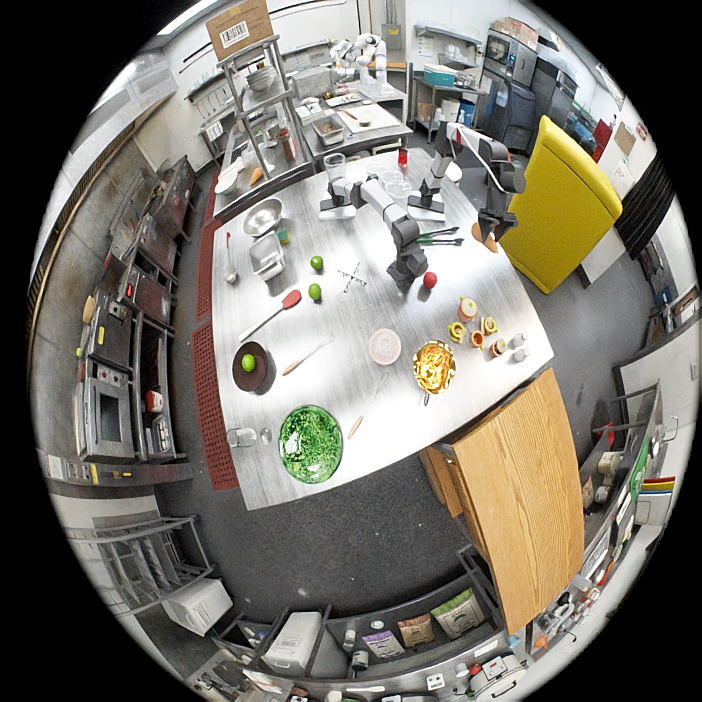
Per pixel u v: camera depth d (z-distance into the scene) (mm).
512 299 814
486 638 370
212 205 2450
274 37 333
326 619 956
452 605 835
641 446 419
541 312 1664
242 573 1233
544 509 474
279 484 698
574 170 680
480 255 878
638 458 406
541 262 1501
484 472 549
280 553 1310
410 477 1435
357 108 1295
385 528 1344
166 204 1585
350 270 896
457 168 1414
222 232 1058
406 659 725
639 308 1493
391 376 774
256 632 855
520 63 894
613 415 1251
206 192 2634
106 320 830
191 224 2430
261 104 647
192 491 1457
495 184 432
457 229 911
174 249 2023
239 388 749
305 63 1979
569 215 964
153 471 1024
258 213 1010
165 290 1807
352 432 718
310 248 945
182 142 2044
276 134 1423
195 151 2406
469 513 586
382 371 780
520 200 1256
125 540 423
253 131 1471
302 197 1052
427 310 827
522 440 558
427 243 908
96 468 420
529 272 1696
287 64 1869
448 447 663
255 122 1413
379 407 749
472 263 869
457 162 2267
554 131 634
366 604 1146
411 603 940
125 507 786
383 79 1391
